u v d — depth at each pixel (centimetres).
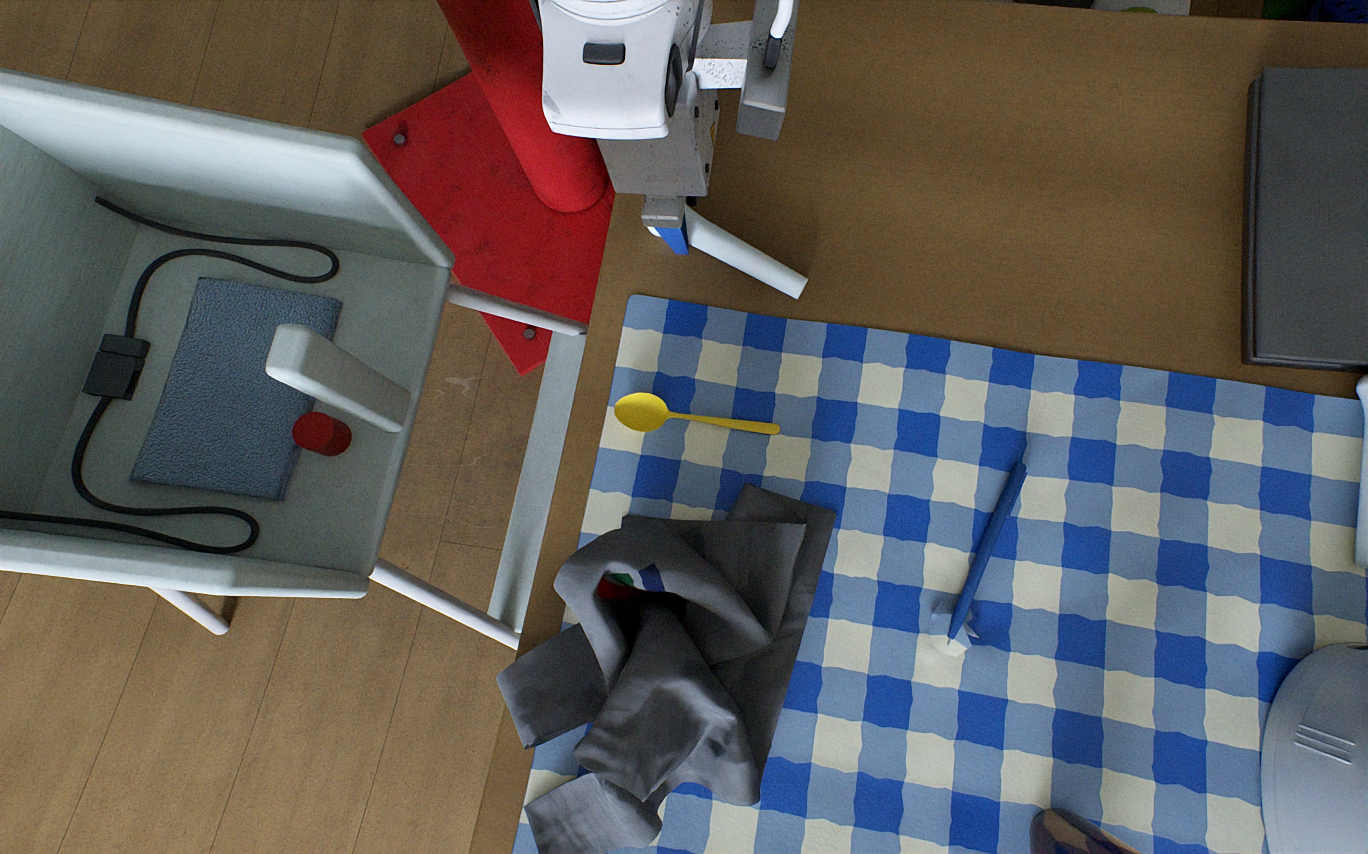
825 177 65.8
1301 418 61.0
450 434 137.8
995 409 61.4
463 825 125.1
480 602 131.9
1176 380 61.7
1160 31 67.9
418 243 80.2
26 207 75.4
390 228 77.9
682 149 51.0
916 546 59.3
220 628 128.6
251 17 154.5
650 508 60.2
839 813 55.6
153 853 125.5
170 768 127.7
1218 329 62.6
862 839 55.2
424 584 89.8
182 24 154.1
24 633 132.2
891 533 59.5
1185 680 57.3
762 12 48.0
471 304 93.2
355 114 150.5
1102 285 63.5
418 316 83.9
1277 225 61.7
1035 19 68.4
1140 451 60.7
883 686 57.3
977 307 63.3
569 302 141.3
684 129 49.5
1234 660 57.5
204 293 83.6
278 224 82.2
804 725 56.8
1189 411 61.2
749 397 61.9
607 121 42.3
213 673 130.4
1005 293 63.5
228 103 151.0
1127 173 65.4
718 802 55.8
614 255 64.7
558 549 59.8
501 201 145.5
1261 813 55.6
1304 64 67.0
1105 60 67.5
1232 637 57.8
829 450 61.0
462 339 141.4
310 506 79.9
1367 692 51.4
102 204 81.7
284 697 129.4
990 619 58.2
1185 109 66.4
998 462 60.6
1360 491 58.8
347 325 83.8
